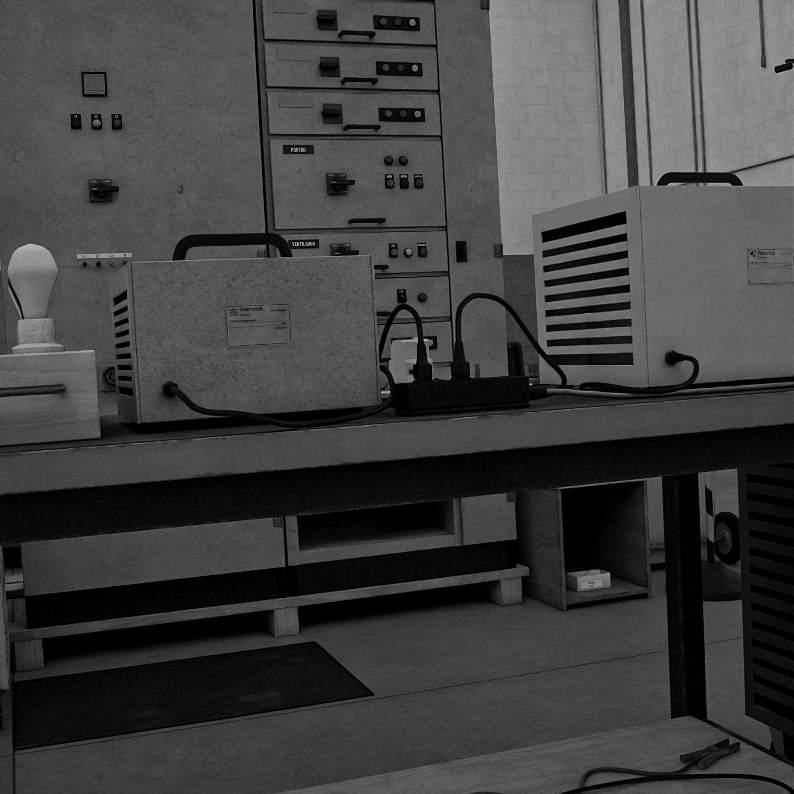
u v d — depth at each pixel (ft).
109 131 10.968
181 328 4.299
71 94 10.839
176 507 4.131
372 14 11.826
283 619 11.676
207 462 3.967
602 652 10.426
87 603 11.080
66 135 10.835
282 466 4.057
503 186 41.838
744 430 4.941
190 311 4.308
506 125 41.816
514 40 41.838
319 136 11.727
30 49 10.701
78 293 10.914
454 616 12.138
